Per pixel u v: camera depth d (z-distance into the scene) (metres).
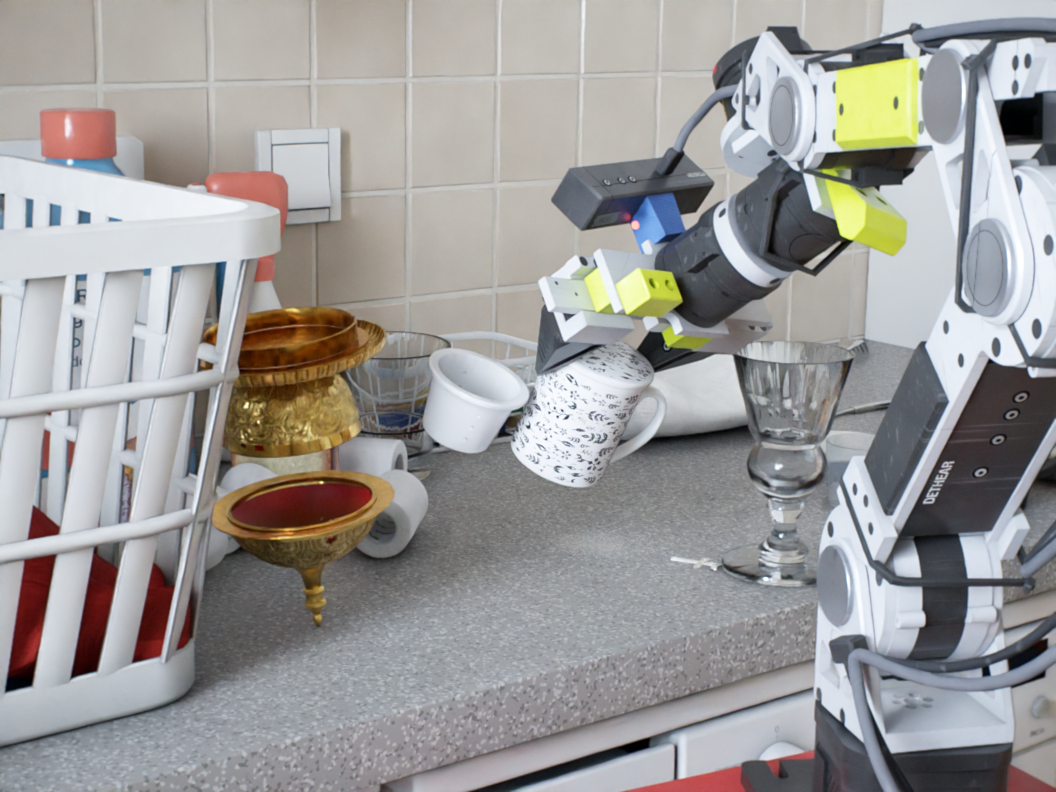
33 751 0.958
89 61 1.501
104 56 1.508
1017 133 0.876
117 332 0.928
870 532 0.911
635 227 1.136
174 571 1.065
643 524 1.377
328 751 0.994
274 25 1.597
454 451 1.583
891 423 0.888
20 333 0.897
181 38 1.547
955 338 0.832
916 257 2.050
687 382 1.699
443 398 1.161
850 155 0.984
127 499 1.225
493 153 1.762
